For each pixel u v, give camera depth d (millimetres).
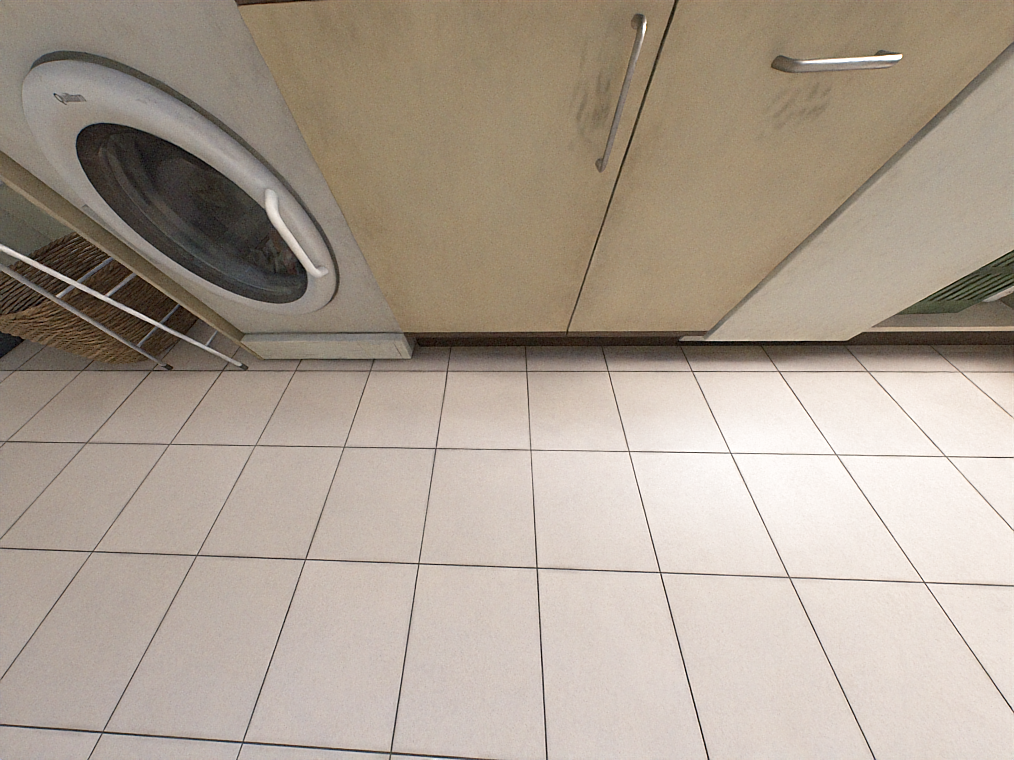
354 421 783
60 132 377
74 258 940
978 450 671
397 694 479
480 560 584
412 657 505
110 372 923
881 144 376
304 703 477
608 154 365
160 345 950
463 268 575
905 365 816
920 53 305
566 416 765
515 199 452
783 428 722
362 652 511
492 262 560
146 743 459
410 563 589
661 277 582
